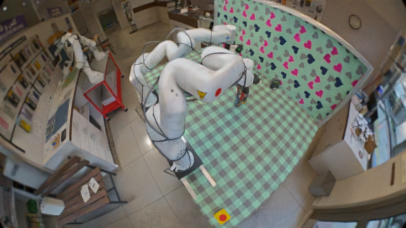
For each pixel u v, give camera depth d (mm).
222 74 299
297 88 888
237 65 328
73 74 1287
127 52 3131
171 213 1124
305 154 1374
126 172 1377
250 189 637
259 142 794
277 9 636
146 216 1086
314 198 1017
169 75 330
